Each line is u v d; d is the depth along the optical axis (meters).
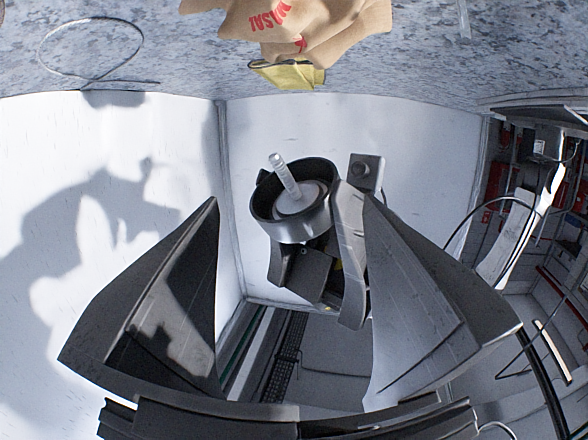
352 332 2.734
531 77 0.111
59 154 0.171
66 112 0.162
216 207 0.091
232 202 0.758
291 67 0.276
